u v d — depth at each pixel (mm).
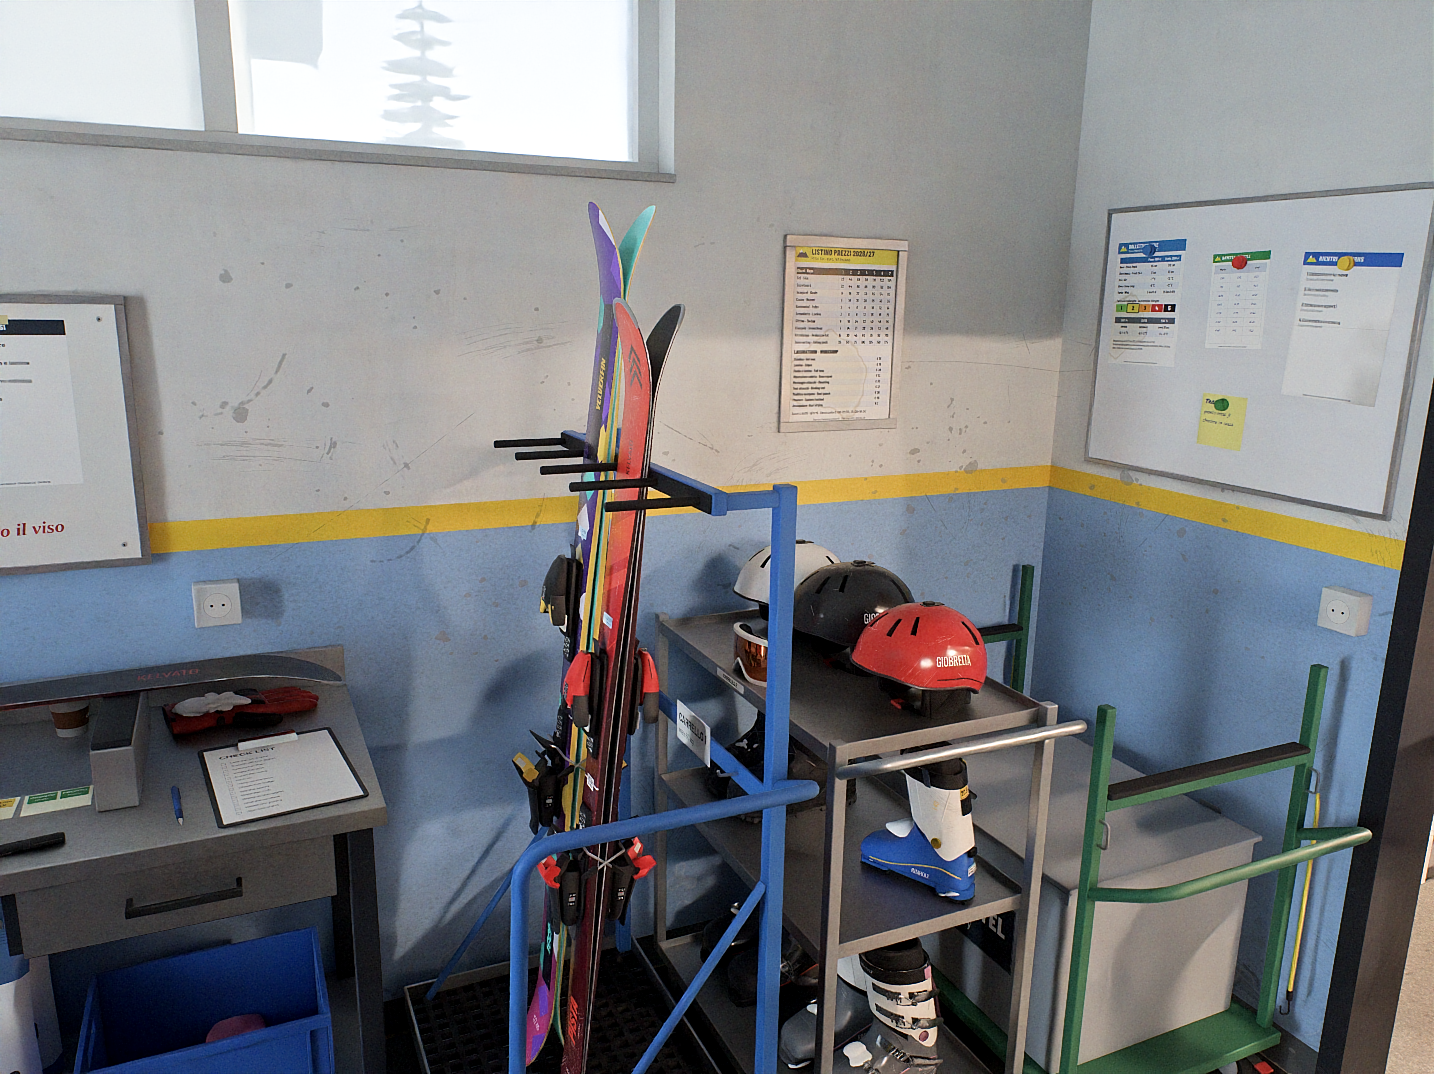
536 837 2393
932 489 2793
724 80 2317
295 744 1908
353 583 2211
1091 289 2759
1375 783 2155
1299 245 2209
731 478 2534
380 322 2124
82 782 1758
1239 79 2319
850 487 2683
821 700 1992
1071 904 2079
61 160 1845
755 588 2291
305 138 2077
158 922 1616
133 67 1960
